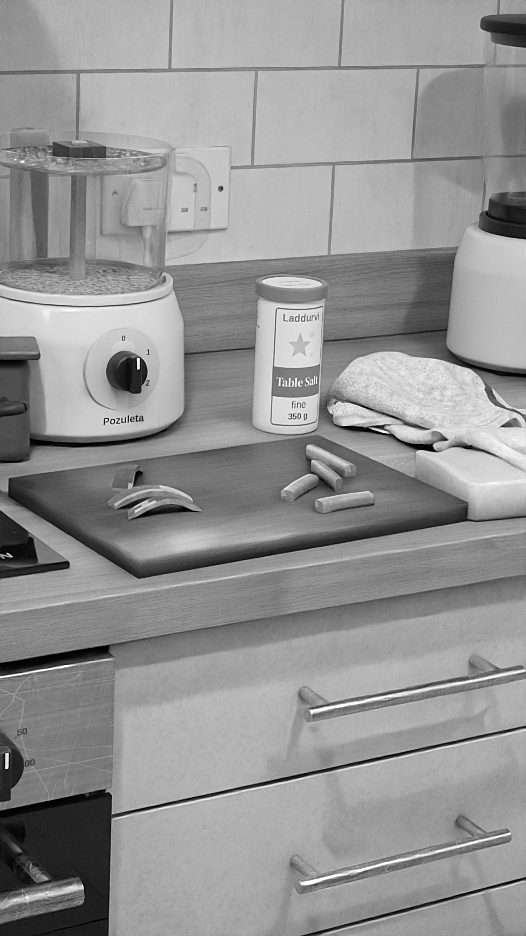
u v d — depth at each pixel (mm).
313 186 2129
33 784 1417
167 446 1766
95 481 1606
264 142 2084
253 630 1505
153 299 1755
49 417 1733
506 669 1591
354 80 2119
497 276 2034
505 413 1790
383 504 1583
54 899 1379
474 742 1649
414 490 1622
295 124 2097
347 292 2170
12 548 1475
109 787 1451
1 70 1918
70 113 1966
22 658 1387
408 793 1628
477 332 2061
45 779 1421
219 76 2037
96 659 1417
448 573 1559
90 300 1719
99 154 1756
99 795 1451
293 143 2102
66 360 1719
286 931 1602
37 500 1566
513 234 2039
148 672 1467
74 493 1574
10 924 1440
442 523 1590
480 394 1895
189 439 1790
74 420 1734
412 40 2141
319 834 1592
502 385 2026
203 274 2073
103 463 1709
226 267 2086
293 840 1580
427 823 1647
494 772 1670
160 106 2013
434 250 2225
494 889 1708
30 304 1724
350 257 2164
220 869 1551
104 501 1558
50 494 1569
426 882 1665
